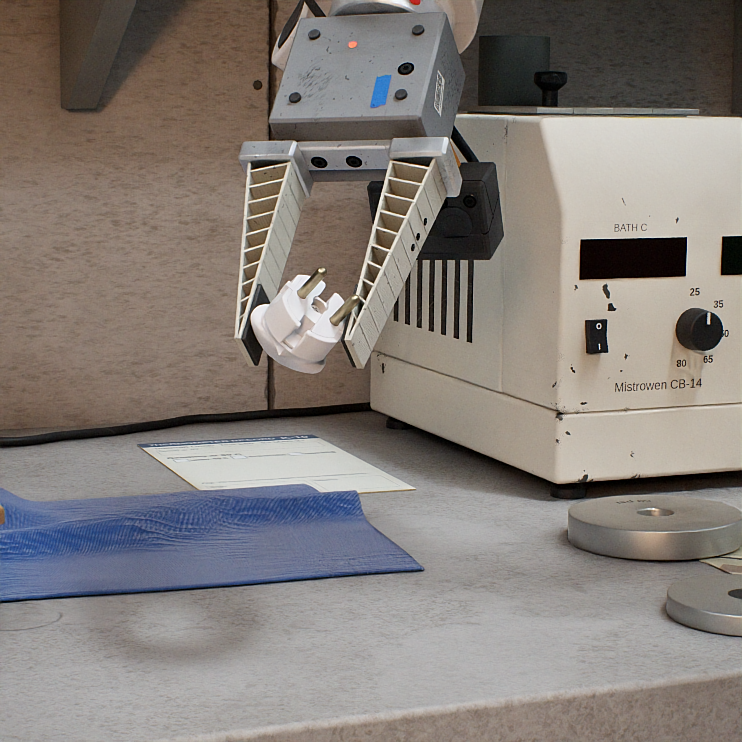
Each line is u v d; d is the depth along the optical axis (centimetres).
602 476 126.7
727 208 127.7
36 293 152.6
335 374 163.5
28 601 100.2
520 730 85.6
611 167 125.7
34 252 152.1
